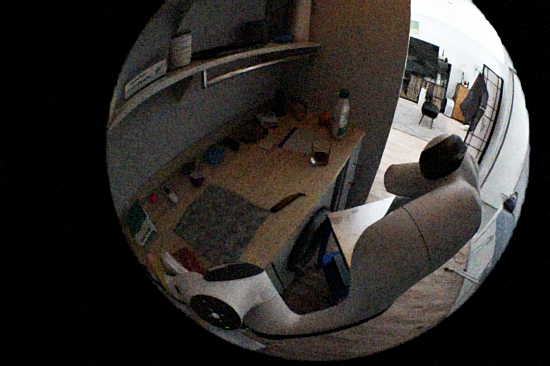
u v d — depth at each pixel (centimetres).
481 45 259.6
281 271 79.5
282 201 66.4
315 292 107.1
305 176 79.9
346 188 127.3
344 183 113.1
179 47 39.6
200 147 83.6
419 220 16.4
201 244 46.4
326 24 92.3
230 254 46.6
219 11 58.9
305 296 103.4
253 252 49.5
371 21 79.9
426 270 13.7
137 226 29.8
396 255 15.1
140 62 32.4
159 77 36.5
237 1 63.9
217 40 68.9
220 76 53.6
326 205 111.9
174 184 65.2
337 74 106.7
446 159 22.6
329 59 103.9
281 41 83.3
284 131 107.5
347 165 105.1
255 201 66.5
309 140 100.7
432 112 317.7
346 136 108.1
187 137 75.5
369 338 62.8
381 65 91.4
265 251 50.6
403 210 19.2
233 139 97.5
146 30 22.6
